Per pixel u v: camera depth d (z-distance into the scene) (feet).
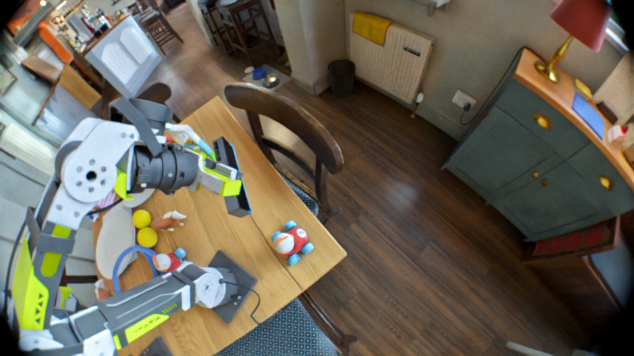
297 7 3.574
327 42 4.755
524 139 2.124
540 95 1.563
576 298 1.837
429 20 3.038
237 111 6.098
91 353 0.374
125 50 7.360
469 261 3.255
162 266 1.396
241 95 2.047
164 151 0.703
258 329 1.999
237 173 0.987
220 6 5.264
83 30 11.712
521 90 1.786
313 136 1.630
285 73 6.660
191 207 1.896
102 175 0.465
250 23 8.204
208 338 1.297
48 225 0.303
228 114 2.446
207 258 1.630
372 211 4.073
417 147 4.597
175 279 0.991
